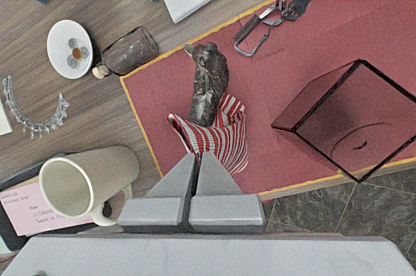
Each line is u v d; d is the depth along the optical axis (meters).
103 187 0.182
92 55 0.220
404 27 0.165
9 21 0.258
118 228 0.296
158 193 0.071
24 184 0.296
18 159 0.313
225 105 0.213
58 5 0.236
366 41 0.174
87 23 0.233
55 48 0.234
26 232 0.316
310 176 0.211
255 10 0.188
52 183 0.192
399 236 0.894
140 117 0.244
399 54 0.170
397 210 0.872
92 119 0.262
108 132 0.261
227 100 0.211
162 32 0.215
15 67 0.273
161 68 0.223
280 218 1.011
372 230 0.916
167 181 0.077
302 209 0.973
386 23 0.168
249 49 0.196
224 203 0.056
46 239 0.052
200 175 0.077
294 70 0.192
